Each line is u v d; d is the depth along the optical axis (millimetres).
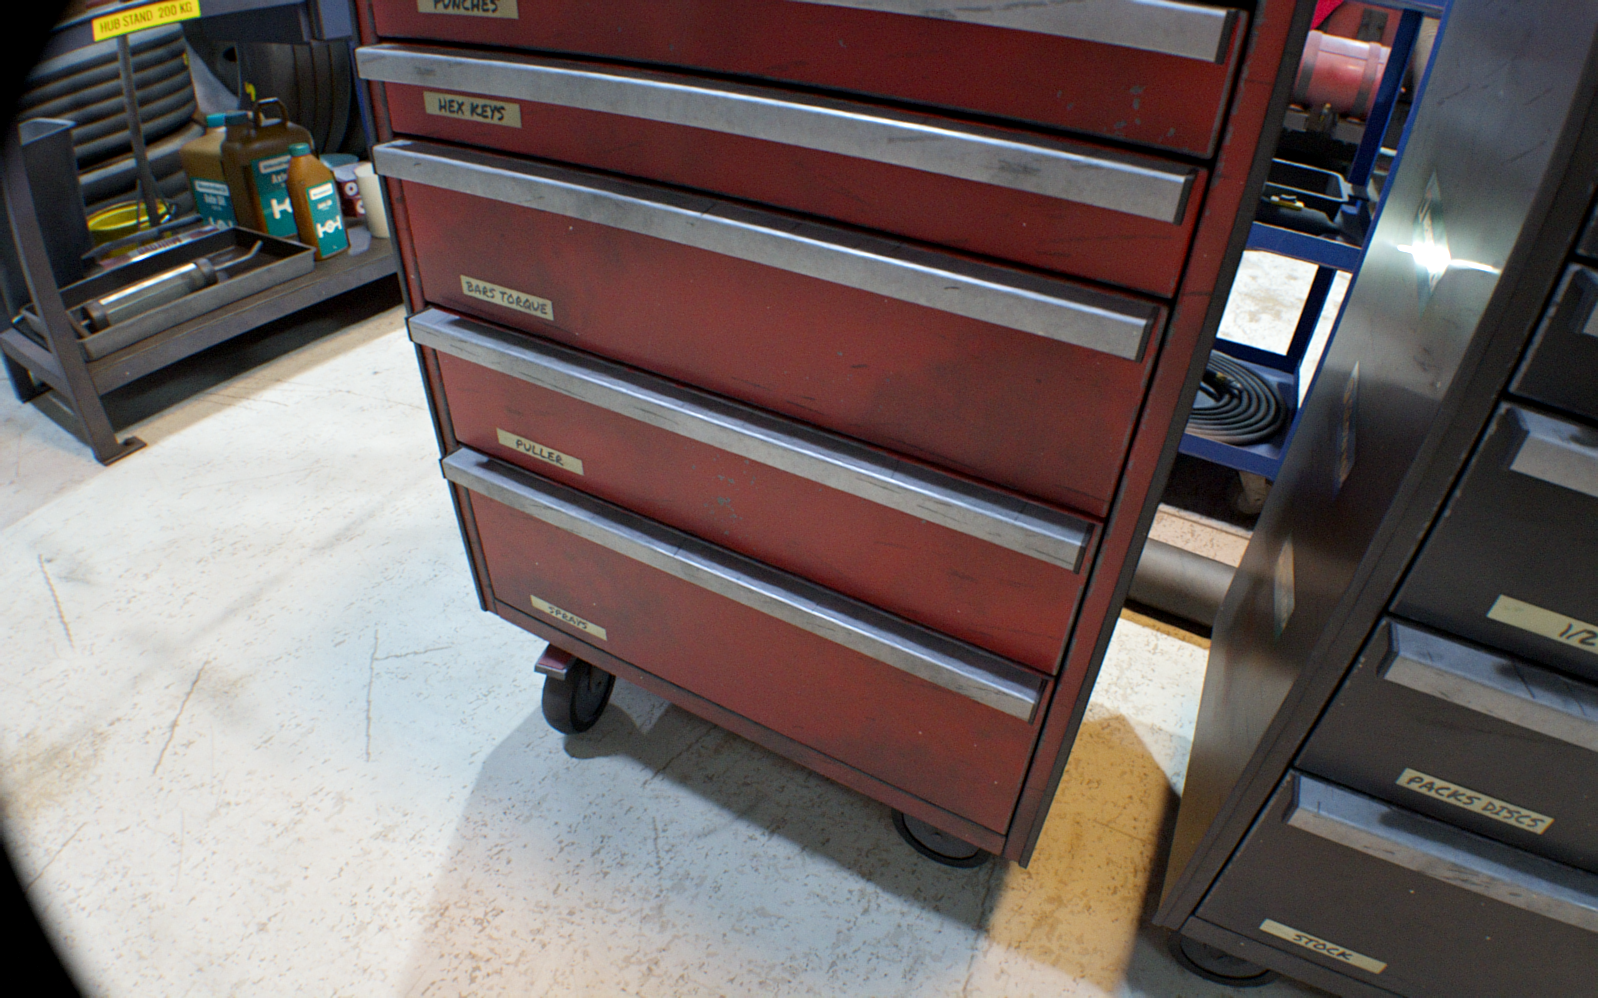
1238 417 1454
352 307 1882
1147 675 1122
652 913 796
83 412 1235
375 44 553
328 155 2308
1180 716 1065
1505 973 534
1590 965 496
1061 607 547
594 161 531
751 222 481
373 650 1037
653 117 465
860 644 615
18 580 1048
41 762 818
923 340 492
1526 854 481
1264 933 620
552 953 751
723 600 704
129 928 691
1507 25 425
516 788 896
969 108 412
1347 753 504
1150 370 442
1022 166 391
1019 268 450
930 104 420
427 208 624
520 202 543
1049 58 384
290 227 1772
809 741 753
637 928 782
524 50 671
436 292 669
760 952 774
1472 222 416
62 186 1464
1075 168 380
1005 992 760
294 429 1440
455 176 558
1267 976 731
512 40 511
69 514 1184
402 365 1666
